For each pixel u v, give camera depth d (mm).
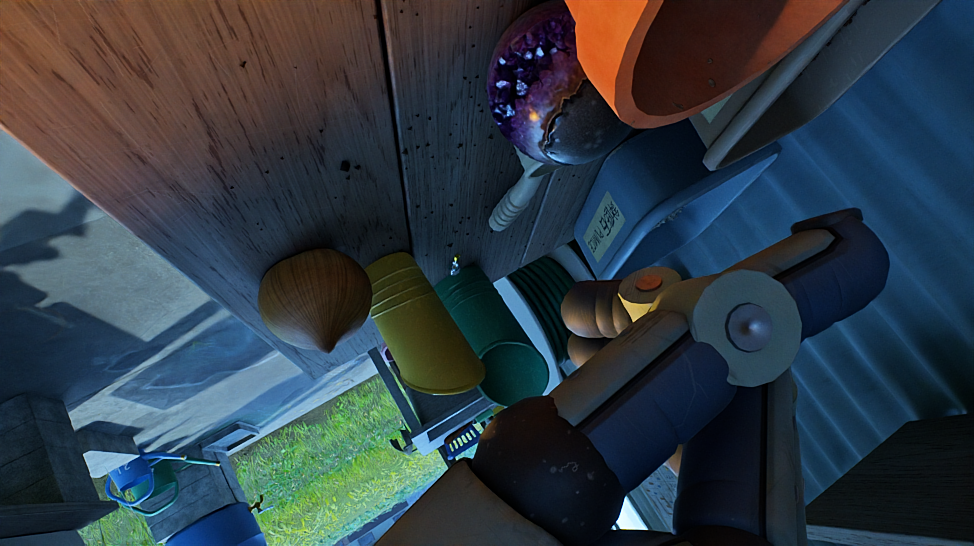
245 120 228
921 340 566
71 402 1976
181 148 222
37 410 1765
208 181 246
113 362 1900
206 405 2746
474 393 1844
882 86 488
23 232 1215
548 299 1039
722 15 205
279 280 329
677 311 67
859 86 498
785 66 307
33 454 1692
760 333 63
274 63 211
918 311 563
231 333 2210
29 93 170
